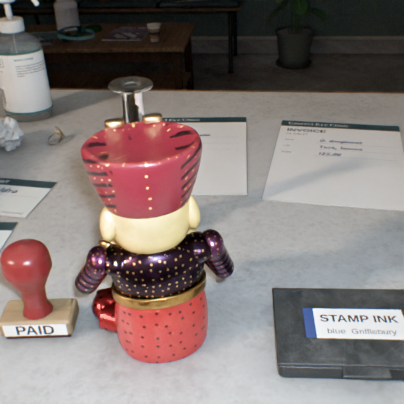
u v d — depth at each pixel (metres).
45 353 0.404
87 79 3.263
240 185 0.602
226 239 0.518
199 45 4.188
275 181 0.607
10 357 0.402
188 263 0.361
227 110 0.790
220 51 4.191
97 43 2.921
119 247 0.364
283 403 0.359
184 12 3.664
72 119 0.783
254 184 0.605
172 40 2.917
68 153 0.689
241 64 3.950
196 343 0.395
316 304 0.415
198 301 0.383
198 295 0.382
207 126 0.741
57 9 3.117
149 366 0.390
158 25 2.856
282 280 0.464
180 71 2.886
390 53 4.033
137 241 0.343
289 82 3.591
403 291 0.424
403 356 0.369
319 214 0.549
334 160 0.644
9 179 0.633
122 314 0.379
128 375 0.383
